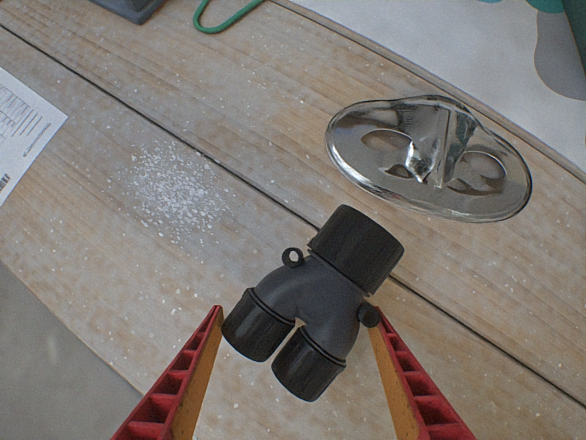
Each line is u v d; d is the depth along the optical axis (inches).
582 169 9.85
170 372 5.19
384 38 11.12
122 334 9.41
